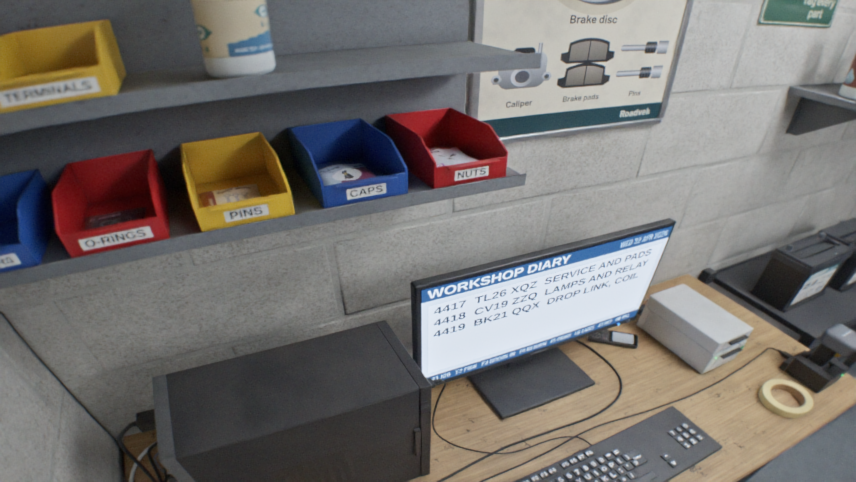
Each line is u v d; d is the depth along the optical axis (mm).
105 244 493
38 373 722
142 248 506
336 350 726
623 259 906
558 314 937
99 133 562
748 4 856
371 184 581
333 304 935
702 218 1271
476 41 691
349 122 681
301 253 829
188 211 584
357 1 584
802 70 1051
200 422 604
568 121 864
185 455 559
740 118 1068
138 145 592
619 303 1009
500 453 900
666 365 1099
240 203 523
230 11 413
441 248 952
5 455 542
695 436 898
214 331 861
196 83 425
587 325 1013
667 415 954
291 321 920
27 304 682
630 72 846
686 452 871
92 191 596
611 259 889
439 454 909
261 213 547
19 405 627
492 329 879
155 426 645
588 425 959
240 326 878
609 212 1089
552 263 824
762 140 1164
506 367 1096
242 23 424
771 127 1141
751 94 1029
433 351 851
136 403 897
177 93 423
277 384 665
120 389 859
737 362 1096
